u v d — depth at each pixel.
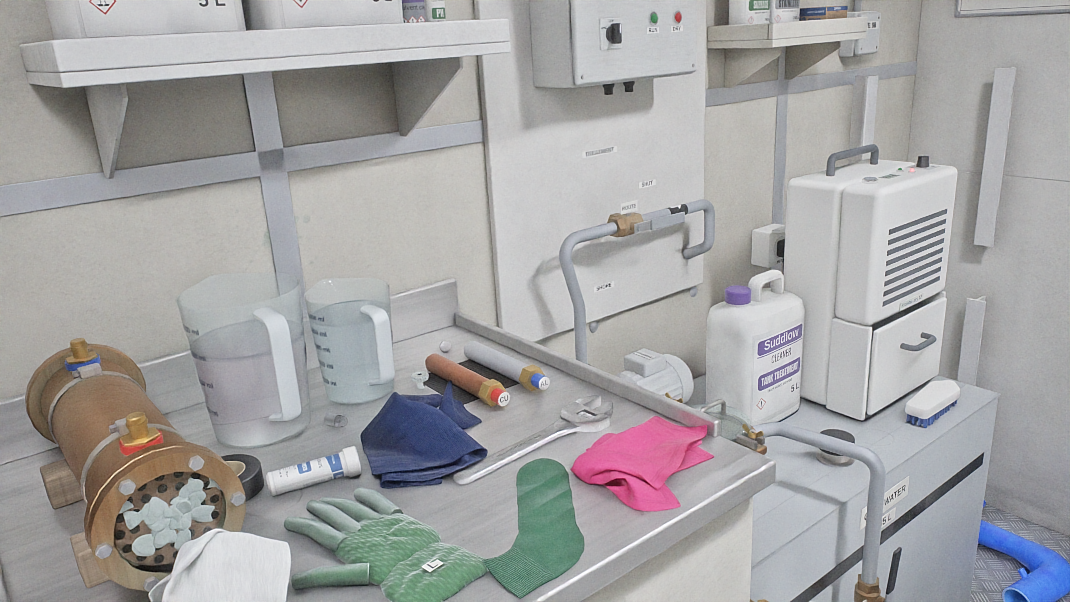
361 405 1.101
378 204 1.257
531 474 0.902
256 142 1.115
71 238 1.001
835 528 1.341
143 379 1.002
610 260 1.584
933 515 1.596
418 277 1.333
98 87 0.912
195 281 1.107
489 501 0.860
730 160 1.775
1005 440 2.239
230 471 0.727
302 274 1.200
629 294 1.640
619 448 0.910
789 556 1.262
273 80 1.114
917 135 2.224
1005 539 2.076
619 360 1.689
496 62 1.318
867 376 1.549
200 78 1.055
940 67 2.133
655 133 1.586
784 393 1.595
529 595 0.714
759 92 1.782
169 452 0.693
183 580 0.647
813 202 1.541
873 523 1.300
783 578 1.266
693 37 1.438
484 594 0.718
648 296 1.678
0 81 0.921
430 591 0.709
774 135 1.855
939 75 2.140
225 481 0.726
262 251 1.157
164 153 1.047
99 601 0.738
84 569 0.749
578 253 1.526
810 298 1.599
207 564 0.650
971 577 1.815
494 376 1.167
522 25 1.334
